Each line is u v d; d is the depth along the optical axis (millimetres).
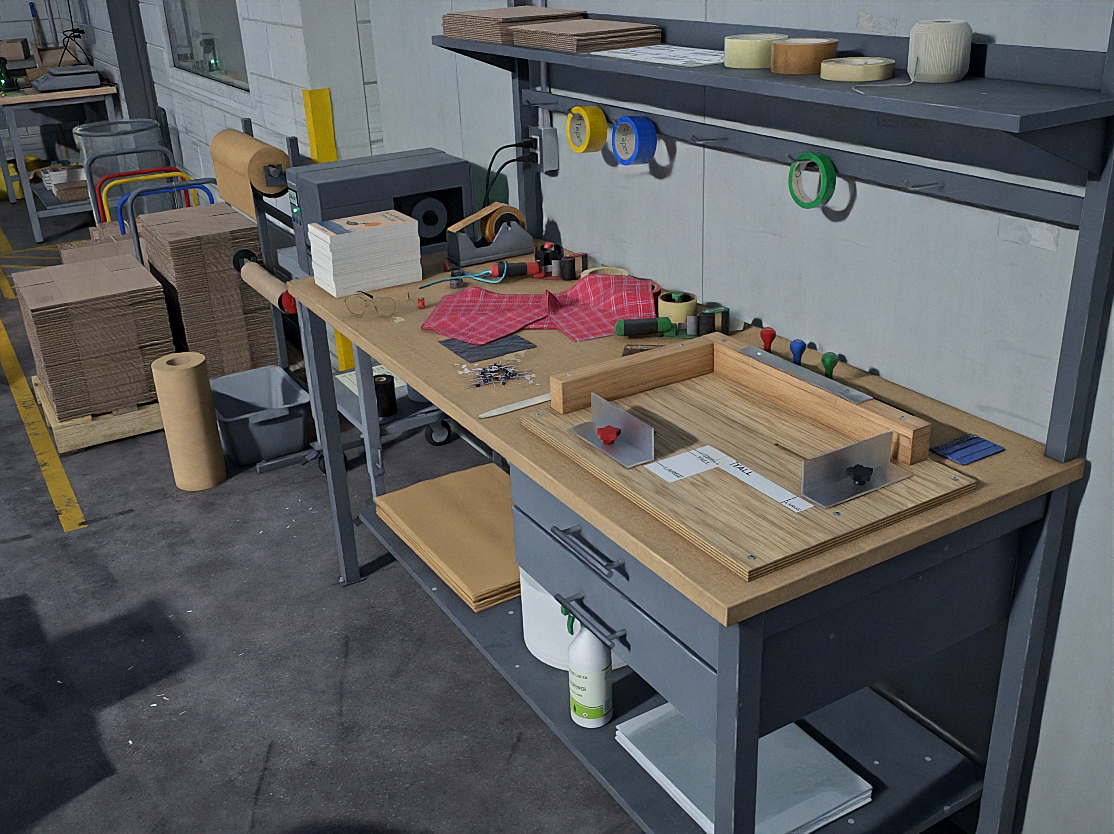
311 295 2687
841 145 2041
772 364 1927
